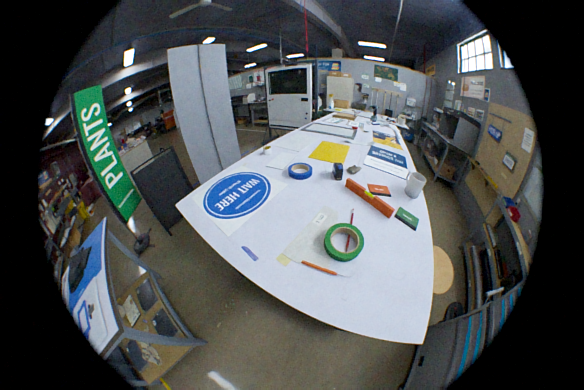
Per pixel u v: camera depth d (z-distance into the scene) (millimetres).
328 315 233
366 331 184
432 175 2202
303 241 396
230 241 399
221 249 376
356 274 305
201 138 1659
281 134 3960
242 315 809
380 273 293
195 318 707
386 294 244
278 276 318
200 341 498
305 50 7047
